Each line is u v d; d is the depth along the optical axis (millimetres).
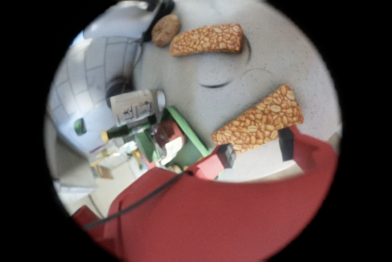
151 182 51
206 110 126
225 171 144
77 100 126
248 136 84
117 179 949
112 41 93
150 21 65
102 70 166
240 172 122
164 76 158
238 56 65
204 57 91
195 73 112
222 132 106
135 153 372
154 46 140
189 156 198
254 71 63
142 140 115
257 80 65
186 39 77
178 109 167
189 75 120
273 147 75
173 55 106
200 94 122
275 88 55
